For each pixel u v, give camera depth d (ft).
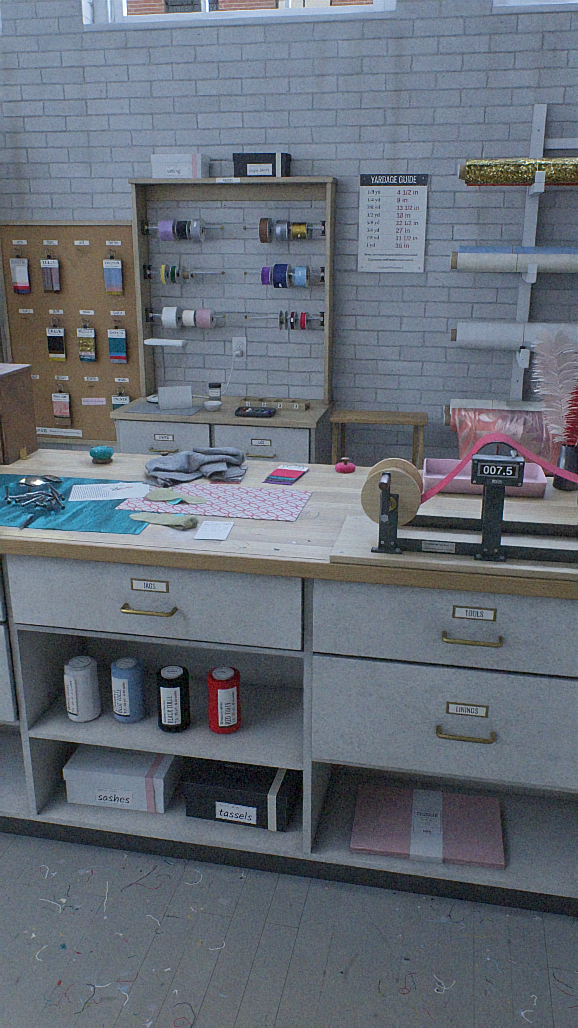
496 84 11.722
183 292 13.466
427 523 6.549
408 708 6.313
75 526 6.726
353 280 12.896
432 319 12.842
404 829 7.164
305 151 12.472
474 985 6.221
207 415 12.327
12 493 7.558
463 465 6.015
